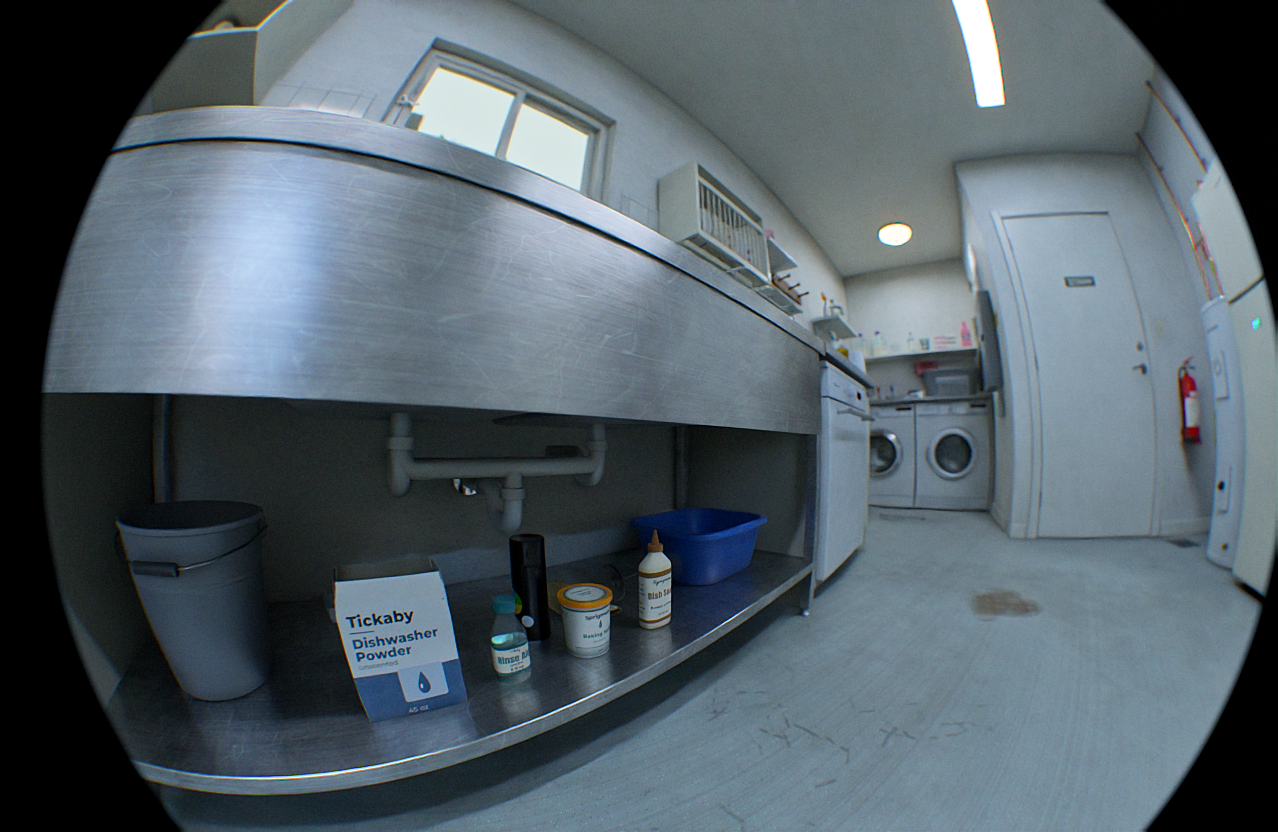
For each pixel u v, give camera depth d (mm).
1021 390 1478
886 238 2671
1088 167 790
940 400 2591
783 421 827
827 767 418
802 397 921
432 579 370
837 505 1174
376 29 416
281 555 504
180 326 105
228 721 125
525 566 572
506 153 964
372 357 254
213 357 138
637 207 1336
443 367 305
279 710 205
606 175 1261
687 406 567
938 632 788
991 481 2223
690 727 574
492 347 342
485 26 709
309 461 579
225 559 218
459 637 547
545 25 899
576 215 406
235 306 149
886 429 2951
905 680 617
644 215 1365
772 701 639
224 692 153
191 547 166
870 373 3590
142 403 197
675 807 370
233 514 329
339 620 275
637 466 1333
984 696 461
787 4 790
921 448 2720
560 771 436
